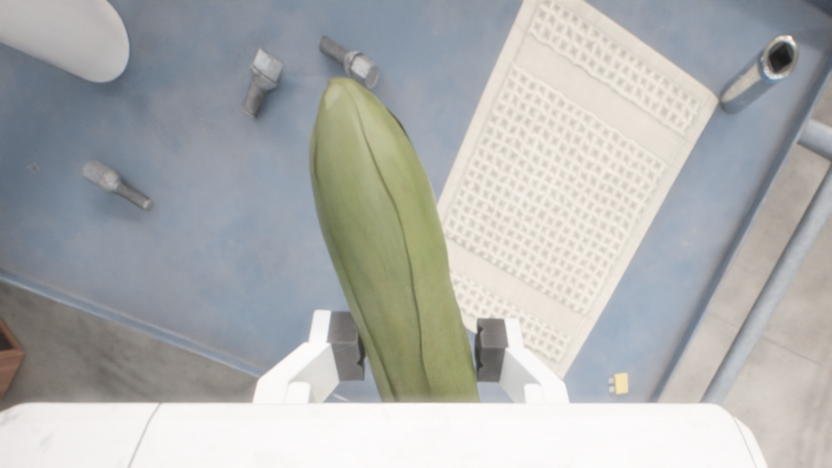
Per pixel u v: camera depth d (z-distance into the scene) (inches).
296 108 15.31
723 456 5.24
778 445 55.88
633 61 14.72
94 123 15.50
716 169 15.78
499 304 17.23
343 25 14.56
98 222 16.51
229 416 4.45
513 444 4.83
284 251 16.78
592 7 14.28
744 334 17.14
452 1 14.34
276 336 17.79
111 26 14.04
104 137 15.64
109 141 15.67
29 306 51.30
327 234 4.92
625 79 14.88
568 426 5.09
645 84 14.92
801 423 54.94
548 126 15.33
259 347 17.94
